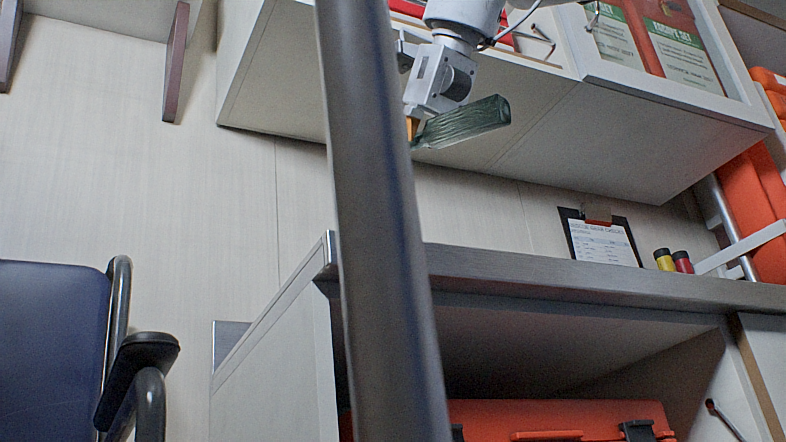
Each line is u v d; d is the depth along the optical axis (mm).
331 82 198
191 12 1224
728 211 1631
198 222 1133
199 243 1115
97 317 732
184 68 1279
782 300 922
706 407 910
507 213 1498
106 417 603
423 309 174
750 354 882
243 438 796
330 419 588
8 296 699
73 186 1063
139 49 1252
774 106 1741
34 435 650
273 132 1284
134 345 469
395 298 170
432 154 1419
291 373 666
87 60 1188
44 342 694
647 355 1003
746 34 2013
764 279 1538
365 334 168
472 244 1402
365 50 198
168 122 1203
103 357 718
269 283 1139
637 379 1023
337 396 998
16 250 976
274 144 1290
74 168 1078
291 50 1093
